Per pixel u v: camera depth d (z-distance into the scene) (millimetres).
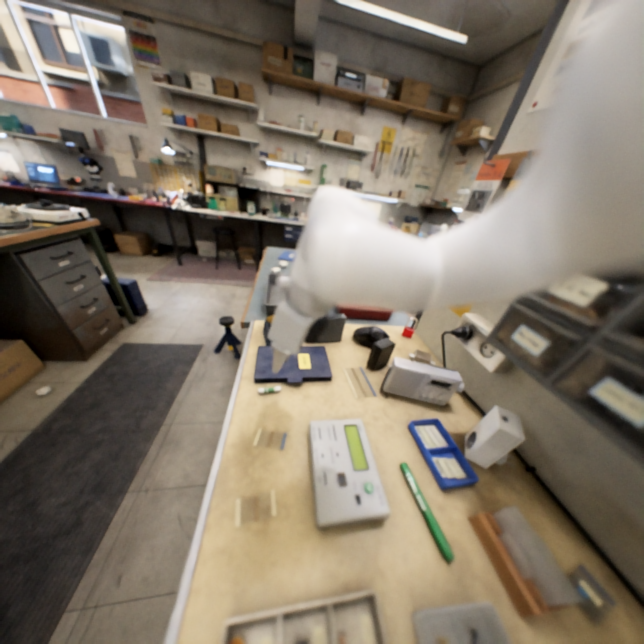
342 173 3264
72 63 4536
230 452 393
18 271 1117
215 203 2943
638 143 50
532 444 445
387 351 606
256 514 324
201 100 2641
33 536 798
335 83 2623
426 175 3417
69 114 2571
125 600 712
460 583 294
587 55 55
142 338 1763
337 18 2368
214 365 1623
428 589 285
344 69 2638
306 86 2601
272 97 2702
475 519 343
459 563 310
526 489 408
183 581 264
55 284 1263
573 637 268
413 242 183
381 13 1831
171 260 3262
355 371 615
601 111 53
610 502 338
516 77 2304
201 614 246
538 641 262
